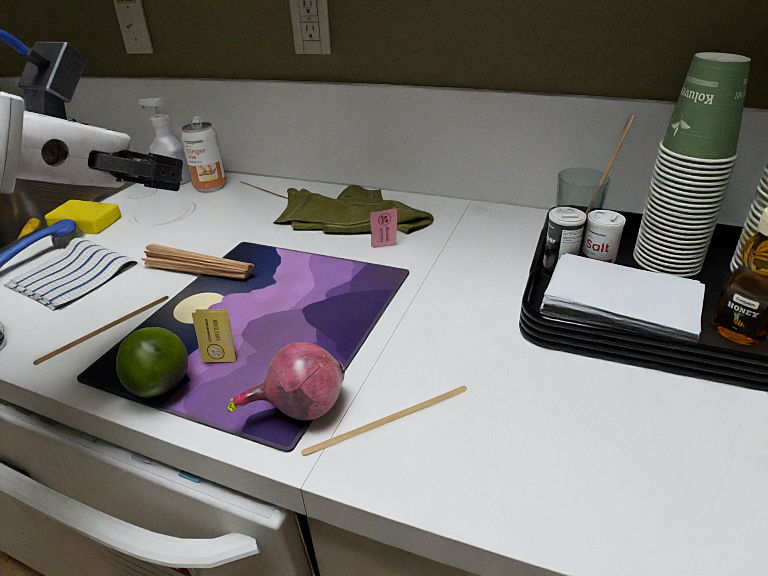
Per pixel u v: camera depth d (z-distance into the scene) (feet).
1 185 1.055
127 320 2.177
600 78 2.489
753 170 2.384
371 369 1.864
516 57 2.581
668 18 2.251
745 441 1.514
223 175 3.301
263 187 3.314
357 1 2.719
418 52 2.747
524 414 1.656
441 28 2.639
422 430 1.622
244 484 1.580
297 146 3.264
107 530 1.778
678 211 2.088
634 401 1.675
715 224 2.149
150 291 2.357
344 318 2.099
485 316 2.092
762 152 2.330
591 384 1.750
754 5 2.102
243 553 1.661
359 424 1.654
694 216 2.064
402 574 1.648
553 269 2.230
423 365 1.870
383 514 1.386
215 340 1.860
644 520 1.328
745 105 2.312
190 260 2.416
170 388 1.707
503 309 2.125
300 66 3.038
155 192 3.333
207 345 1.872
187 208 3.103
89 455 1.836
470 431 1.609
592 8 2.343
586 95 2.543
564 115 2.583
